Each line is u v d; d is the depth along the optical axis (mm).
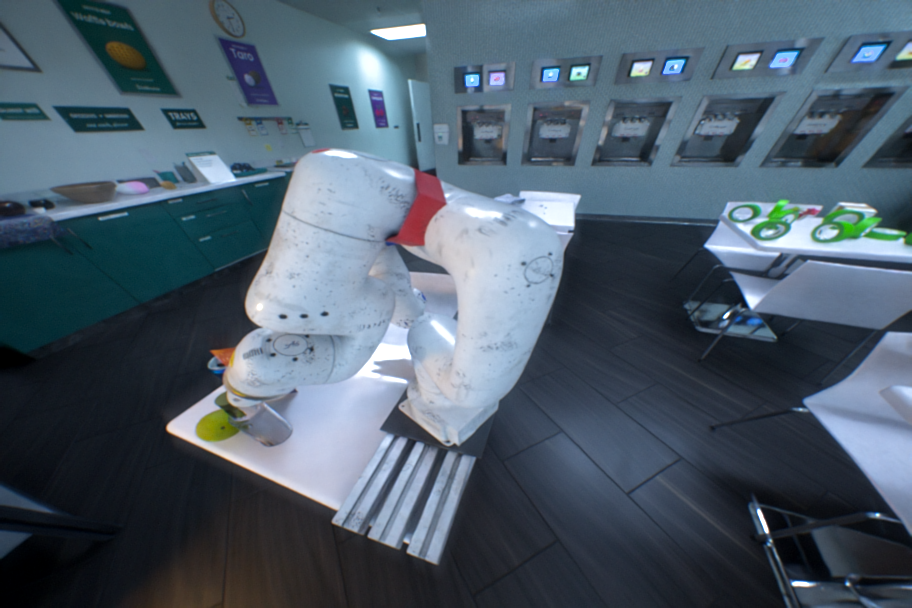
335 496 451
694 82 2638
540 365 1564
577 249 2927
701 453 1136
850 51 2269
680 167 3127
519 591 818
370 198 197
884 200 2877
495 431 1240
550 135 3391
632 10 2432
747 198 3167
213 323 1987
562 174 3489
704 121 2946
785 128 2695
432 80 3156
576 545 902
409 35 4351
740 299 1720
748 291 1428
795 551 857
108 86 2093
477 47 2862
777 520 923
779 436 1186
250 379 260
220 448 525
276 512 1002
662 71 2630
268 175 2734
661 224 3523
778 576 821
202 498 1046
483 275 181
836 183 2881
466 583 836
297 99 3517
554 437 1209
